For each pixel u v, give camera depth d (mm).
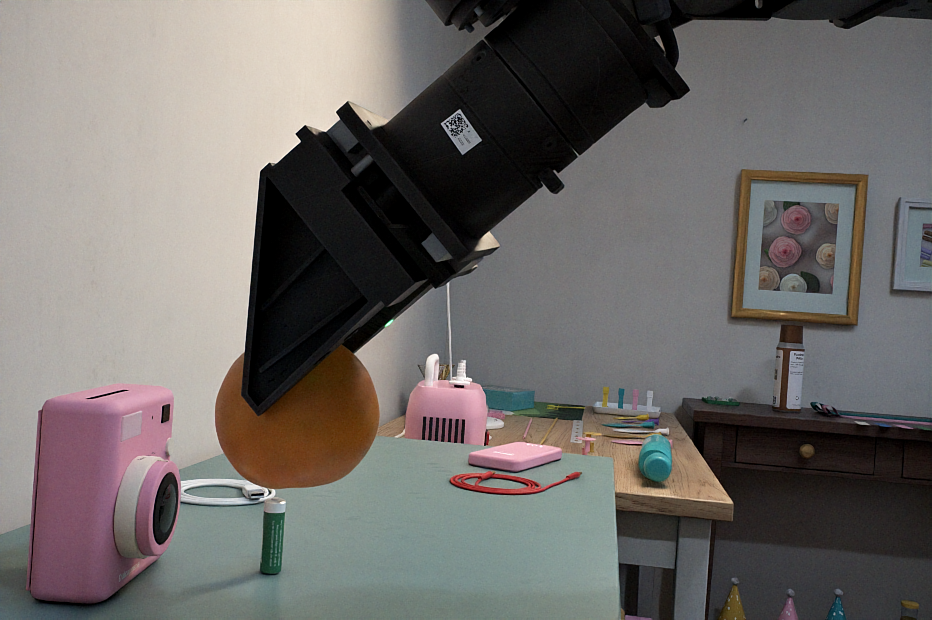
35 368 719
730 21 2455
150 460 553
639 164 2488
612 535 781
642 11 340
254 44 1101
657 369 2475
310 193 327
